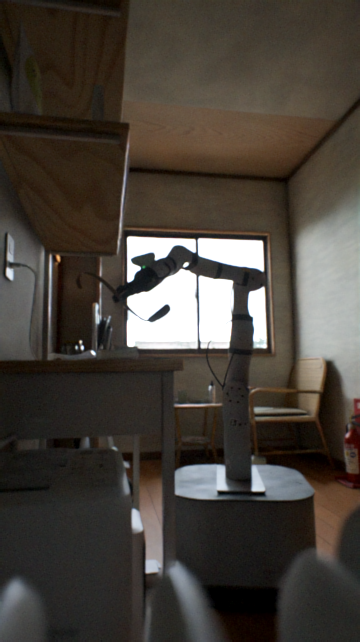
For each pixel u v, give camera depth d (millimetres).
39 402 802
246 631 1102
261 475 1520
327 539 1692
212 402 3019
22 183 1123
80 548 442
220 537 1231
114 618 440
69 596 434
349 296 2793
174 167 3538
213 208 3627
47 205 1270
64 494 458
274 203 3730
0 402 790
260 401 3482
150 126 2950
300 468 2926
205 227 3593
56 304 2320
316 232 3239
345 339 2835
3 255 1124
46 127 871
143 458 3261
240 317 1506
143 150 3263
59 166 1034
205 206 3617
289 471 1576
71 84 1181
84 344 2371
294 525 1224
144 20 2074
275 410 2995
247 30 2143
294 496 1261
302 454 3416
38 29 995
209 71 2425
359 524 145
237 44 2231
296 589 132
